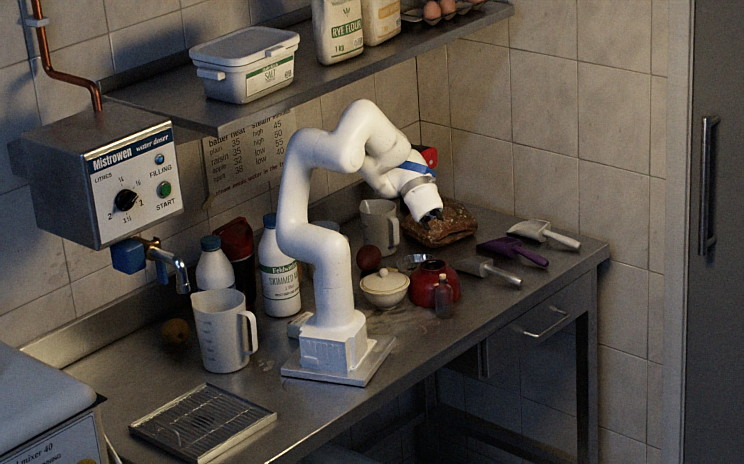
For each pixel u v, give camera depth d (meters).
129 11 2.995
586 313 3.493
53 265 3.002
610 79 3.338
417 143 3.831
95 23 2.937
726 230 3.271
